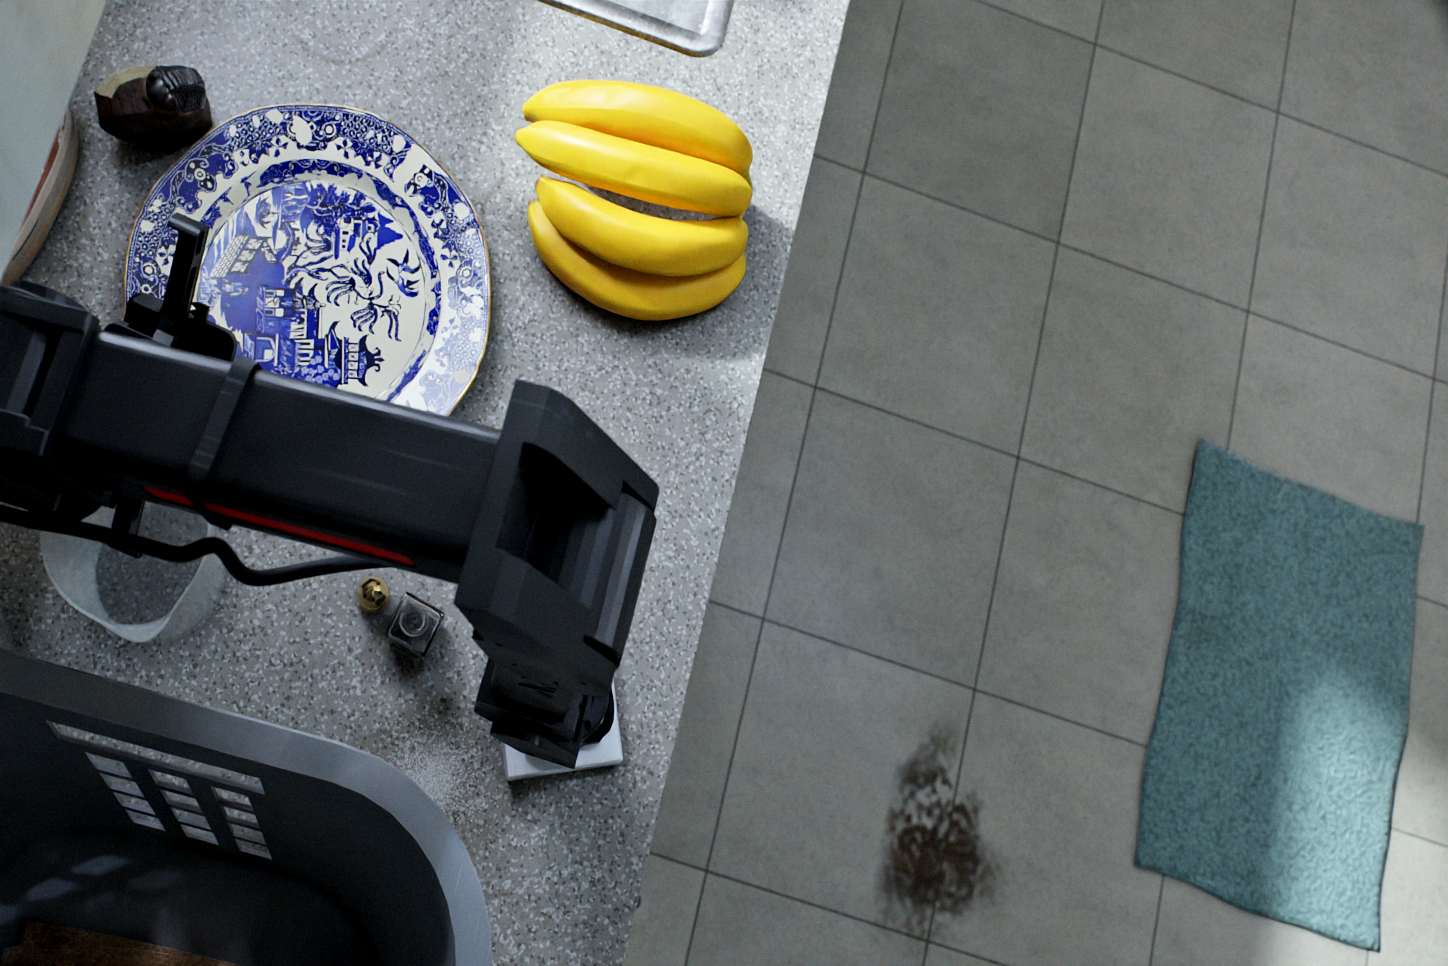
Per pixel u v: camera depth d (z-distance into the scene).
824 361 2.106
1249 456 2.177
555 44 1.143
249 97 1.095
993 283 2.173
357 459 0.598
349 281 1.070
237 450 0.604
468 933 0.735
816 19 1.182
